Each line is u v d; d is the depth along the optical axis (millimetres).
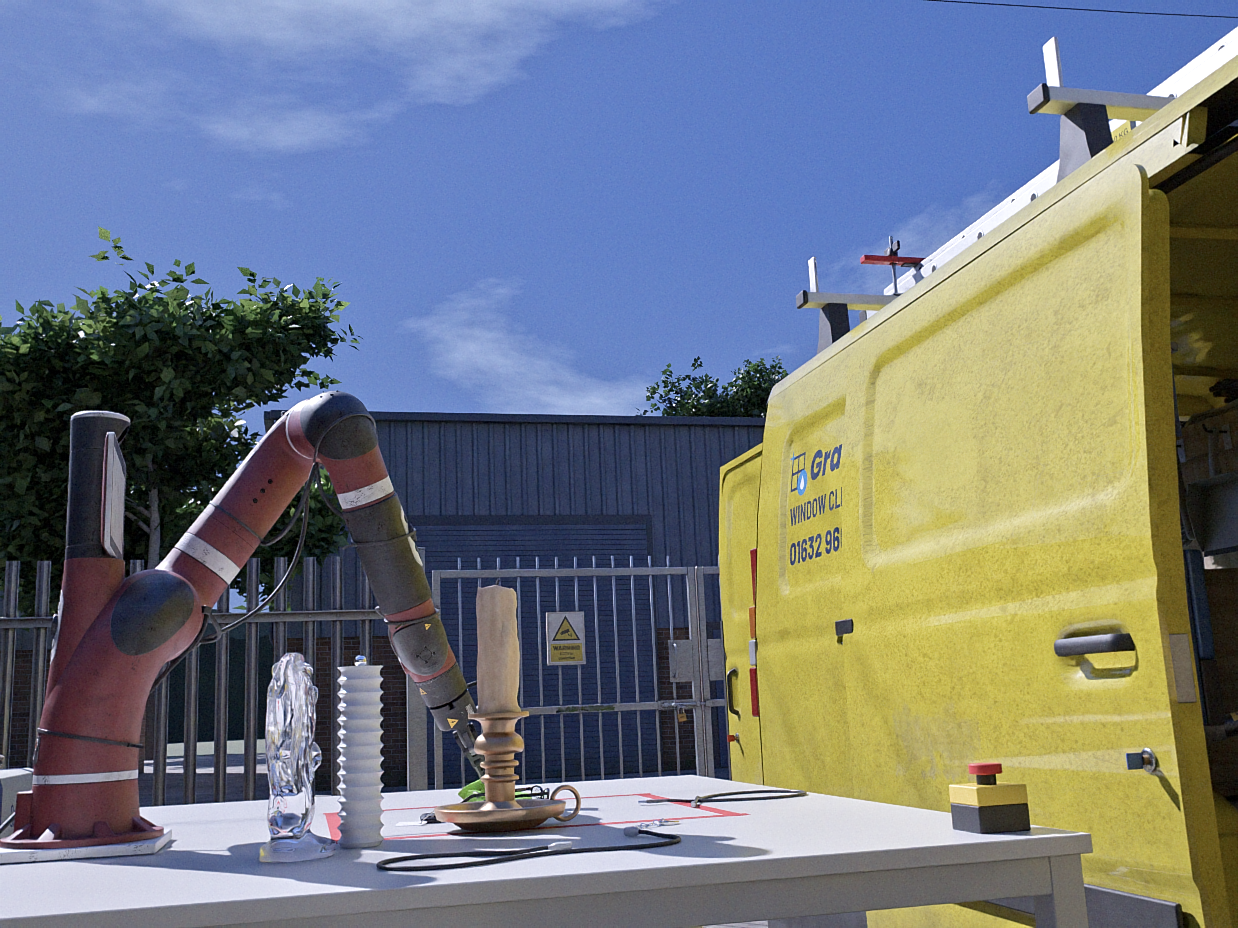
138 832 1664
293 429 1996
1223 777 3099
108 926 1138
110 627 1694
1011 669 2123
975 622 2241
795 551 3373
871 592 2668
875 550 2690
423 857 1433
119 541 1832
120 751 1683
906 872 1349
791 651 3316
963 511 2335
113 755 1674
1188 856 1693
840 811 1800
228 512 1976
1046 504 2066
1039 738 2040
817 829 1570
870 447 2766
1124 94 2400
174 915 1154
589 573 7060
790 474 3479
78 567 1727
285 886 1251
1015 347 2217
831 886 1325
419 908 1209
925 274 3508
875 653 2634
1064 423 2038
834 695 3038
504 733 1760
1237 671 3171
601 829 1689
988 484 2256
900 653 2523
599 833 1637
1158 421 1856
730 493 4441
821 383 3332
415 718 6630
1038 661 2045
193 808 2456
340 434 1908
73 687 1668
